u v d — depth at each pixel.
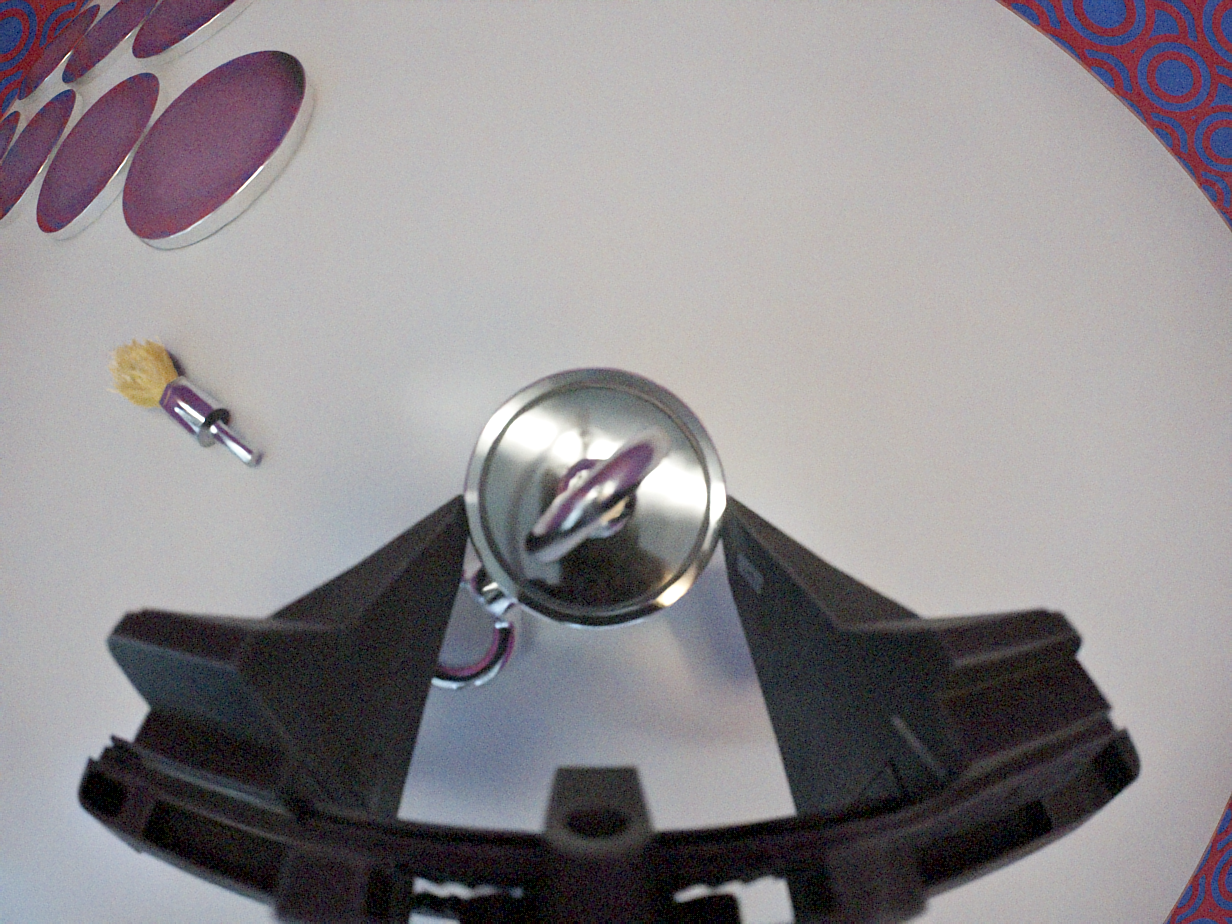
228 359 0.140
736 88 0.163
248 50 0.151
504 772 0.136
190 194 0.134
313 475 0.140
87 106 0.142
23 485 0.126
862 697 0.067
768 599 0.099
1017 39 0.189
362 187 0.149
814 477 0.151
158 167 0.134
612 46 0.161
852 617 0.076
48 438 0.130
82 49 0.135
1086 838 0.147
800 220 0.159
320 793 0.056
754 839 0.054
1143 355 0.171
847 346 0.155
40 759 0.112
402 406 0.144
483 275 0.149
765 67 0.165
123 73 0.146
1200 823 0.155
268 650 0.050
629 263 0.152
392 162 0.150
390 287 0.147
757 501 0.149
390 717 0.081
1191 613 0.163
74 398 0.133
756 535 0.104
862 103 0.167
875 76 0.170
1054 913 0.142
